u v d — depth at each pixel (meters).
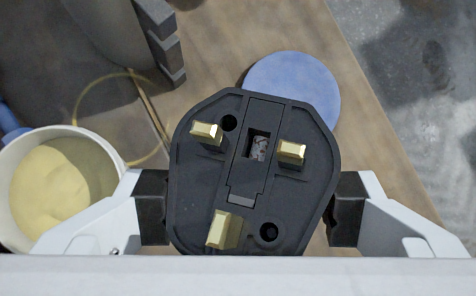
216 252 0.107
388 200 0.107
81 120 0.459
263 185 0.110
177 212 0.112
